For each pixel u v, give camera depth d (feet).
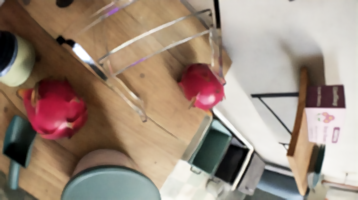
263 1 0.756
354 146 1.000
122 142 0.864
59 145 0.651
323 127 0.792
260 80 1.485
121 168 0.524
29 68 0.511
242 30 1.097
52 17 0.582
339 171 1.675
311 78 0.985
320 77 0.899
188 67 0.919
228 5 0.957
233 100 2.202
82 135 0.731
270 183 3.444
